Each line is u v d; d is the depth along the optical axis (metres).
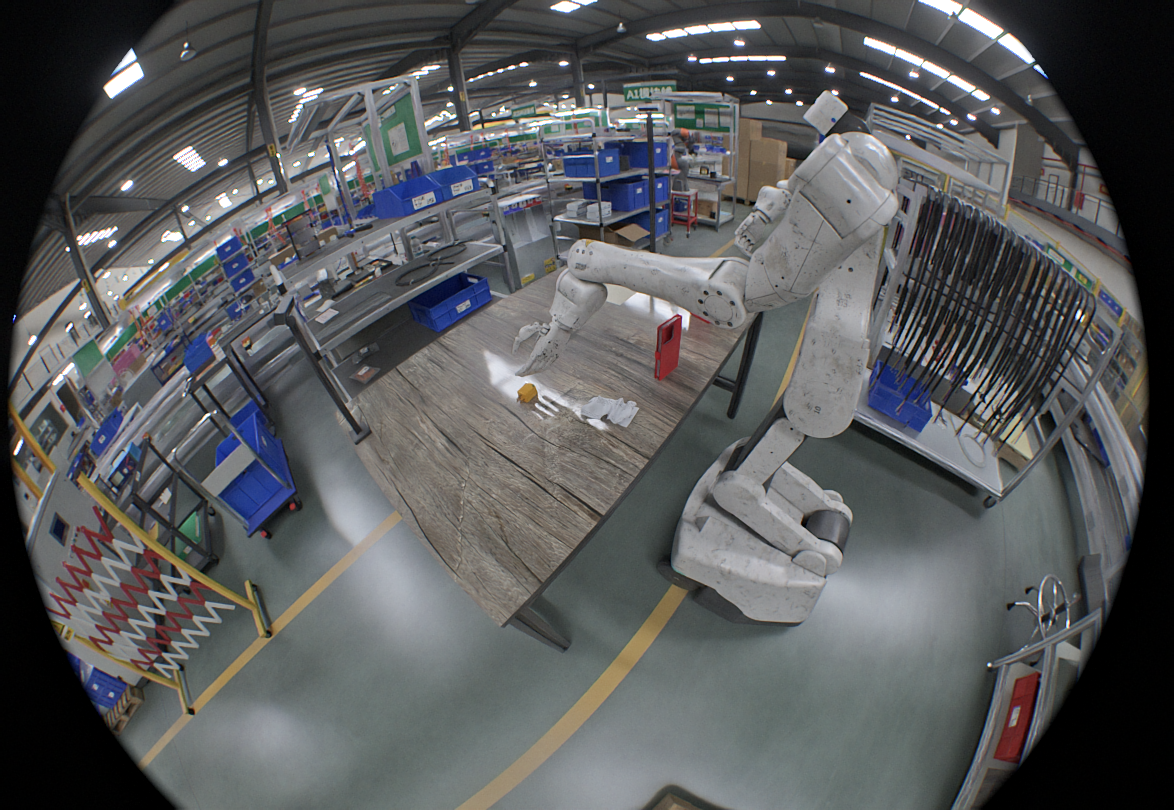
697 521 1.030
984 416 1.206
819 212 0.266
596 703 0.885
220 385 1.835
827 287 0.464
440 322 1.713
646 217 3.277
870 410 1.448
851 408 0.511
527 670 0.991
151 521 0.903
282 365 2.312
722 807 0.504
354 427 0.796
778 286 0.375
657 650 1.008
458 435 0.795
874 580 0.984
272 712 0.673
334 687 0.858
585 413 0.792
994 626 0.515
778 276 0.363
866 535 1.142
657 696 0.880
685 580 1.080
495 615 0.491
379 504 1.561
